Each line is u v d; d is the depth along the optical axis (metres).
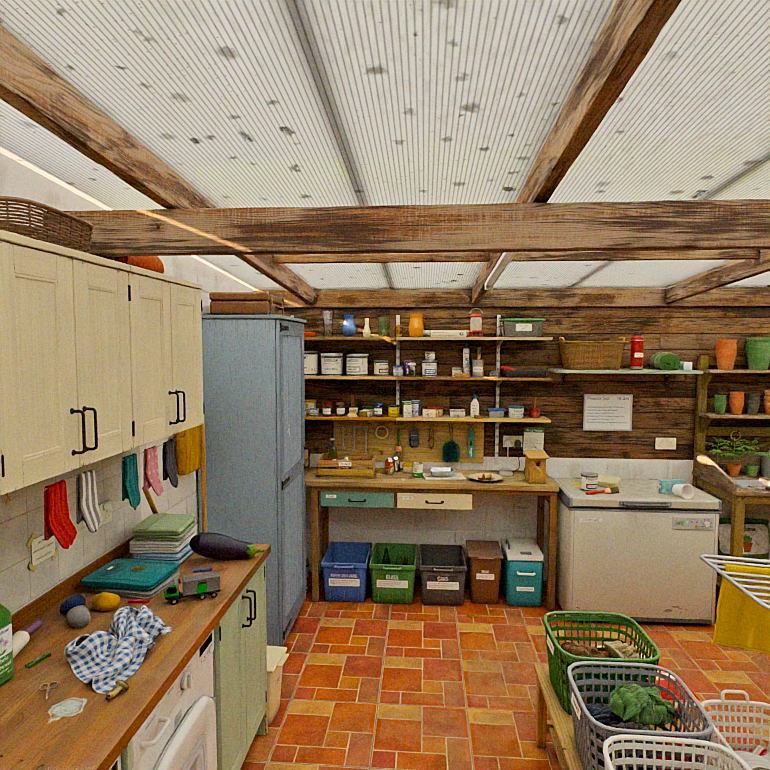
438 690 3.057
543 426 4.374
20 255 1.431
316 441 4.518
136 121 1.583
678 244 1.839
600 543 3.740
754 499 3.696
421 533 4.506
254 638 2.521
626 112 1.511
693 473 4.266
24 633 1.751
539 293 4.276
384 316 4.406
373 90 1.406
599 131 1.626
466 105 1.479
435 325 4.382
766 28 1.151
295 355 3.681
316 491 4.051
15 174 1.867
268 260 3.124
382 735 2.703
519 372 4.130
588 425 4.339
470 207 1.880
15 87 1.194
